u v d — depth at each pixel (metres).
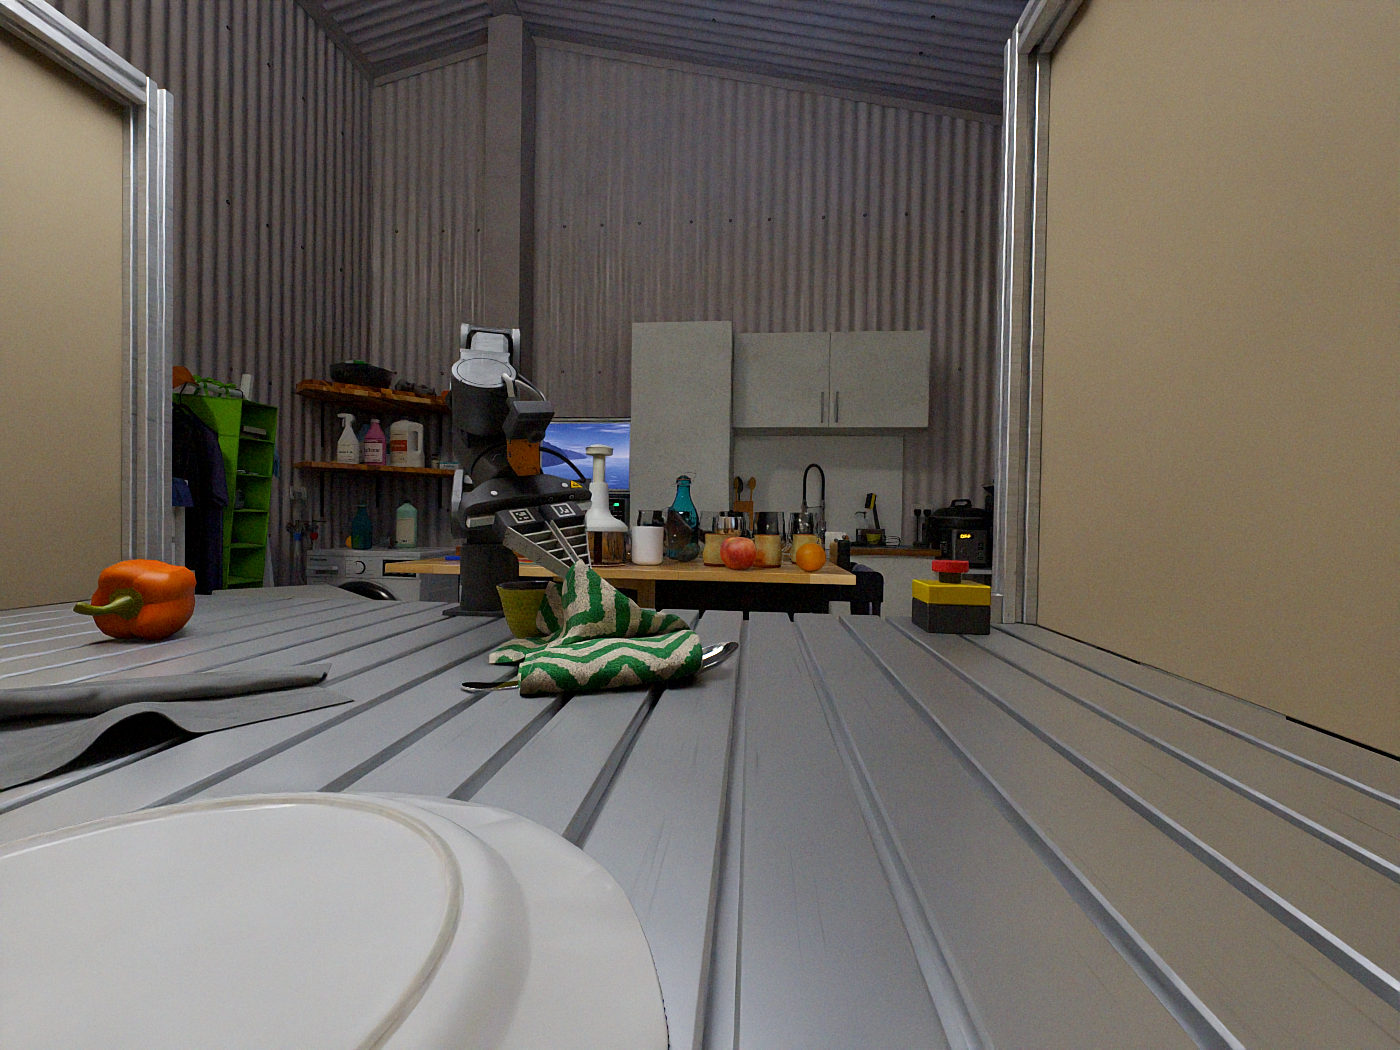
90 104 0.826
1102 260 0.624
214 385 2.354
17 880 0.164
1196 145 0.493
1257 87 0.433
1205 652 0.473
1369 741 0.347
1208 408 0.475
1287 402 0.404
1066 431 0.690
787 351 3.222
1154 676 0.503
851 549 2.999
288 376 3.147
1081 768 0.325
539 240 3.688
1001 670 0.515
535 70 3.686
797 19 3.096
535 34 3.655
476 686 0.432
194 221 2.610
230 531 2.266
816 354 3.206
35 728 0.339
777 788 0.281
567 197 3.672
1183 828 0.250
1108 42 0.620
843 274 3.515
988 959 0.173
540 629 0.558
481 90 3.715
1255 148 0.434
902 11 2.901
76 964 0.134
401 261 3.798
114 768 0.299
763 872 0.214
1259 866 0.223
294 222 3.187
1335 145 0.374
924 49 3.096
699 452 3.098
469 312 3.748
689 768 0.302
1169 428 0.519
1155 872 0.218
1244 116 0.444
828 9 2.998
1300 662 0.392
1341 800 0.278
